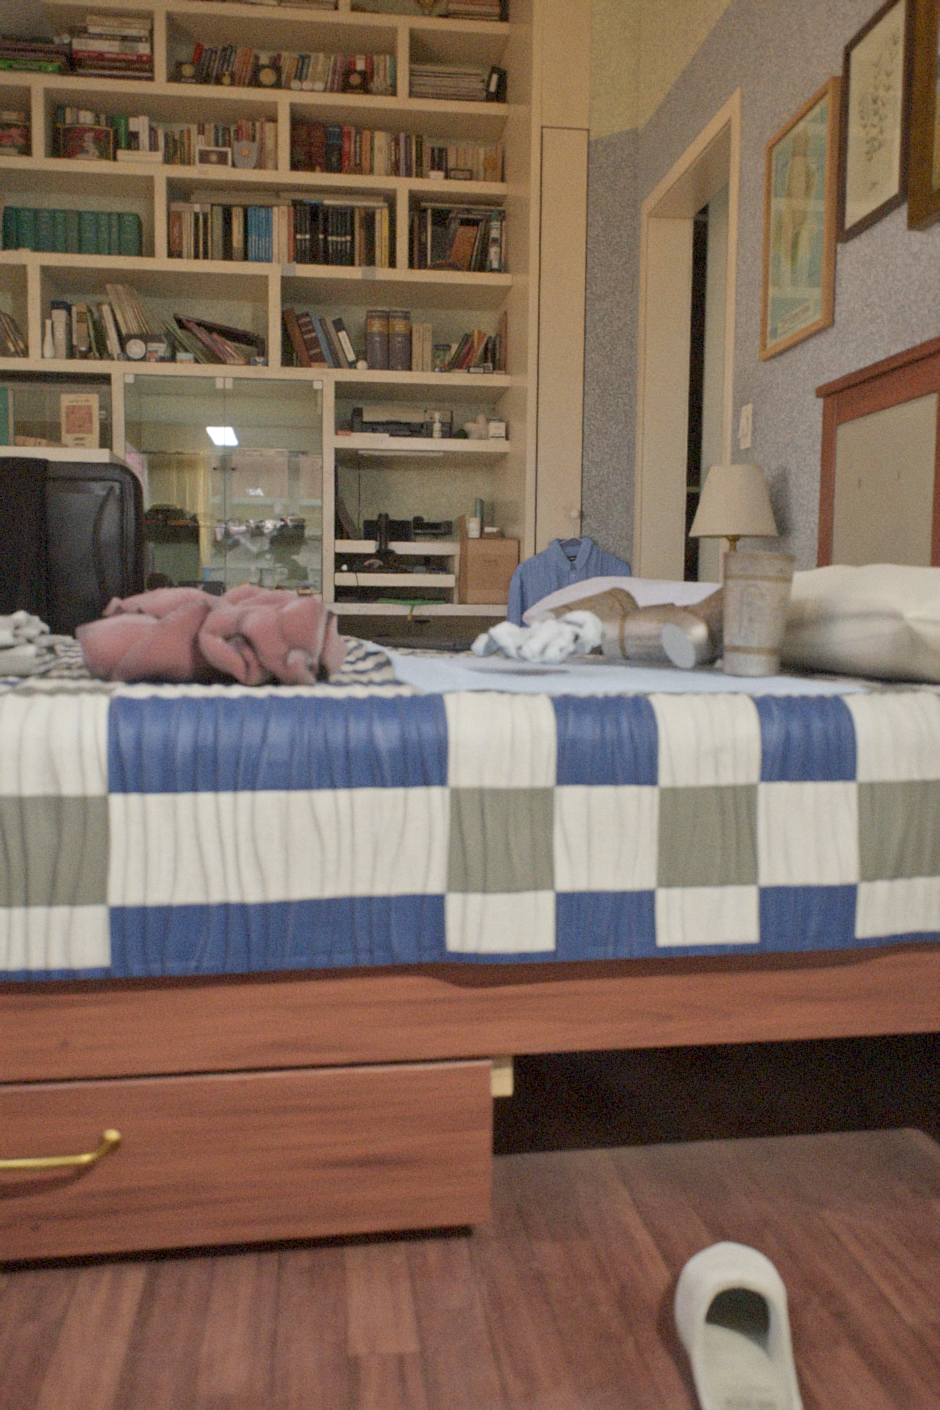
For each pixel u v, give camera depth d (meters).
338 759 1.183
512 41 4.982
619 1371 1.080
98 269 4.805
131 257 4.785
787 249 3.103
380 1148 1.251
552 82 4.535
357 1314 1.162
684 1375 1.076
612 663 1.850
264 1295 1.192
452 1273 1.235
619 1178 1.443
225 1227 1.230
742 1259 1.158
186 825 1.163
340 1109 1.240
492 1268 1.245
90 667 1.381
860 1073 1.776
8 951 1.145
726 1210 1.370
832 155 2.820
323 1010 1.228
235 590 1.569
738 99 3.470
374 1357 1.096
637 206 4.600
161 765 1.155
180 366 4.842
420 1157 1.259
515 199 4.903
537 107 4.534
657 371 4.500
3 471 3.786
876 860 1.281
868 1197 1.404
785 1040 1.907
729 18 3.580
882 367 2.487
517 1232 1.317
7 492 3.792
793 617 1.649
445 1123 1.261
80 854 1.147
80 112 4.963
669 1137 1.555
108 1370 1.073
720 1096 1.687
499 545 4.772
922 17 2.378
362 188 5.046
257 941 1.184
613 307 4.630
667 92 4.209
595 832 1.235
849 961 1.323
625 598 1.811
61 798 1.140
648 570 4.560
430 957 1.217
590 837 1.234
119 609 1.431
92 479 3.848
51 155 4.995
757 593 1.494
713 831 1.258
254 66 4.949
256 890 1.179
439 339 5.408
